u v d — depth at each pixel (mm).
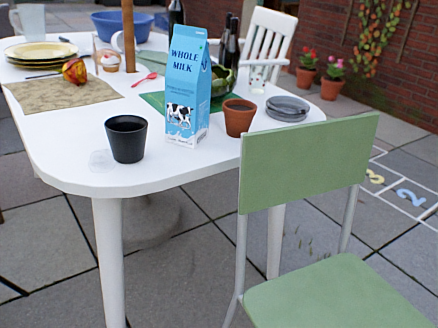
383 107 3156
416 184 2133
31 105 957
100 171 710
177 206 1668
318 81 3690
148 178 702
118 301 943
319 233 1677
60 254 1435
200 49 729
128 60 1259
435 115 2798
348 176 826
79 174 695
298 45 3801
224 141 869
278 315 752
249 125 879
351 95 3401
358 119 763
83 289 1300
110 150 785
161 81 1224
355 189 870
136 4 7434
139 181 690
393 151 2497
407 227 1769
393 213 1862
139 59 1428
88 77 1191
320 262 895
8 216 1601
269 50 4959
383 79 3094
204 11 5106
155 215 1569
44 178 704
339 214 1817
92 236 1538
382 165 2305
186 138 812
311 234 1666
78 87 1104
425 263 1557
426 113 2854
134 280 1354
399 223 1792
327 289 823
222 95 1019
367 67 3153
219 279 1390
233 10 4562
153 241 1502
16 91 1035
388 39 2971
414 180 2172
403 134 2775
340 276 861
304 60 3492
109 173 706
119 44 1527
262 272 1434
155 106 1017
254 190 703
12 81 1108
